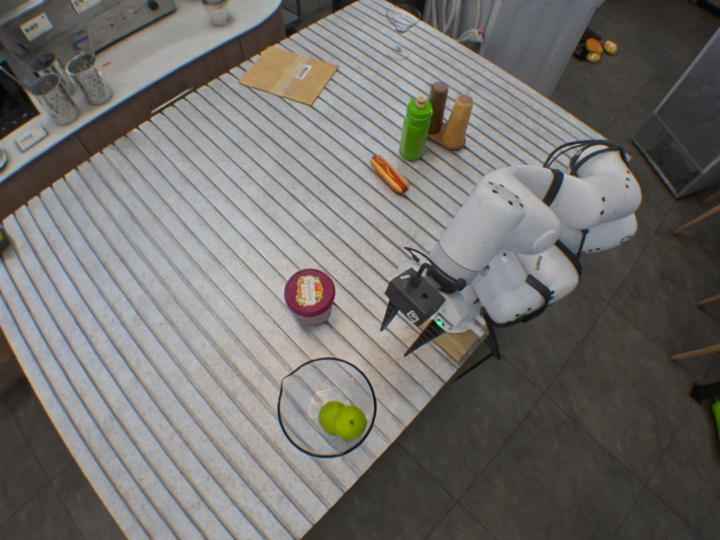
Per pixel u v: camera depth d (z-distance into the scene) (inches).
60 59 46.92
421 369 36.53
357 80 52.77
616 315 74.73
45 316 36.92
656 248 81.84
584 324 73.71
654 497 60.31
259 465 32.43
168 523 30.30
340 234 42.33
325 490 31.78
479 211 19.76
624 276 78.53
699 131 77.05
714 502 59.67
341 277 40.21
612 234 30.02
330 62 54.21
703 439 64.54
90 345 36.01
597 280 77.88
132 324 37.11
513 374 69.19
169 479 31.43
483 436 64.49
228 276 40.25
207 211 42.94
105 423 33.02
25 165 42.31
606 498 60.35
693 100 76.16
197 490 31.61
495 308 26.79
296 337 37.37
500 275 26.75
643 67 109.61
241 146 47.05
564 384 68.64
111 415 33.36
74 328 36.59
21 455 58.84
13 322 36.42
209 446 32.81
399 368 36.97
